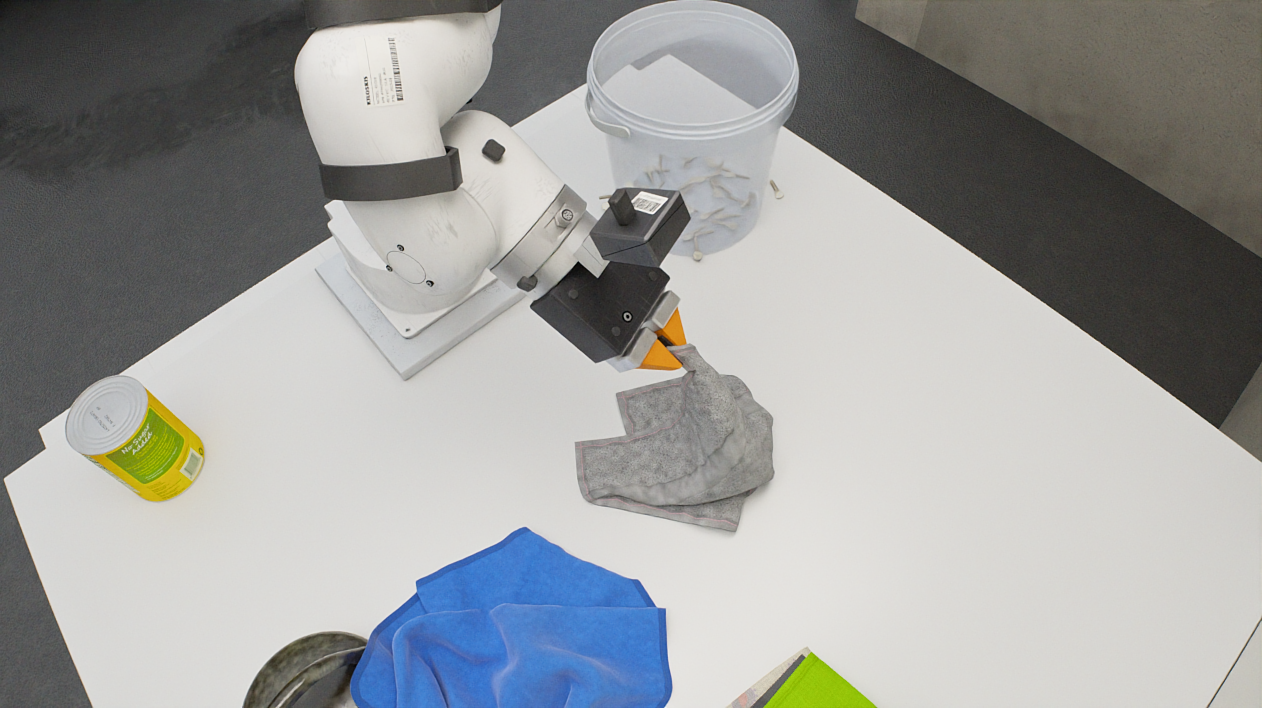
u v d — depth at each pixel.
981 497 0.642
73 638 0.602
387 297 0.733
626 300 0.519
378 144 0.389
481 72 0.435
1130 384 0.694
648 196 0.443
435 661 0.575
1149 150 1.976
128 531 0.656
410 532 0.648
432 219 0.421
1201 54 1.720
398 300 0.732
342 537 0.647
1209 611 0.576
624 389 0.716
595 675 0.542
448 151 0.443
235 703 0.573
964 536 0.624
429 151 0.403
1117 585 0.593
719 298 0.768
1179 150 1.907
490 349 0.747
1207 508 0.623
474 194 0.452
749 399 0.667
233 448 0.698
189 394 0.733
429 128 0.399
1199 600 0.581
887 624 0.589
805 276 0.779
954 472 0.656
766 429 0.656
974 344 0.726
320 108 0.382
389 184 0.398
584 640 0.582
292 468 0.685
